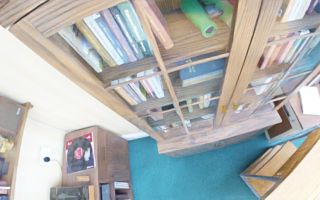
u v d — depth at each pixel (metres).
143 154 1.801
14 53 0.522
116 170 1.369
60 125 1.242
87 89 0.382
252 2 0.232
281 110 1.086
